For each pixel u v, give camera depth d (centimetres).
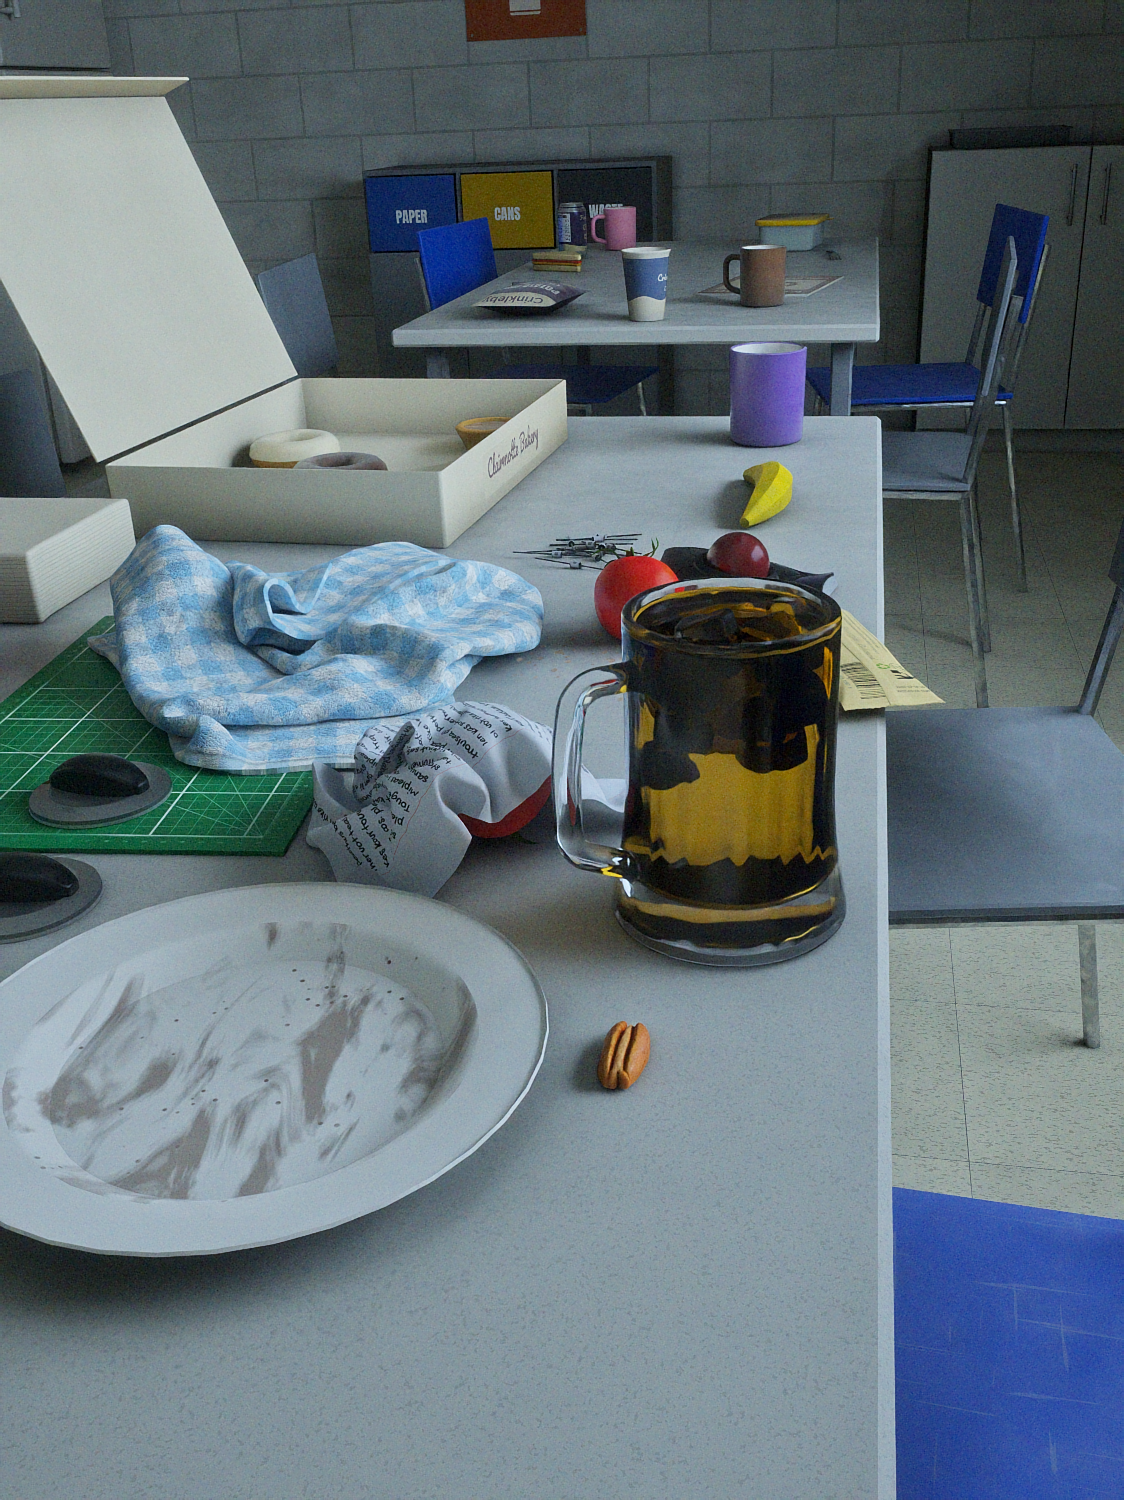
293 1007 58.5
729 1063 54.8
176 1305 44.7
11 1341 43.7
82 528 111.2
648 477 139.8
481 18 469.3
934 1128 162.5
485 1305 44.2
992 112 452.0
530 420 141.6
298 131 495.6
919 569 350.4
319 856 71.4
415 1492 38.3
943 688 280.8
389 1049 55.6
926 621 316.2
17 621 106.3
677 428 159.8
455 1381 41.6
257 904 63.6
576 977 60.6
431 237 334.2
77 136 135.7
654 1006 58.4
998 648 299.4
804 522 123.0
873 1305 43.6
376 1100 52.8
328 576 102.1
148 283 139.5
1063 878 122.7
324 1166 49.6
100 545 113.6
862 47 451.6
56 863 67.8
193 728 81.9
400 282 470.4
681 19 458.3
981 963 192.6
